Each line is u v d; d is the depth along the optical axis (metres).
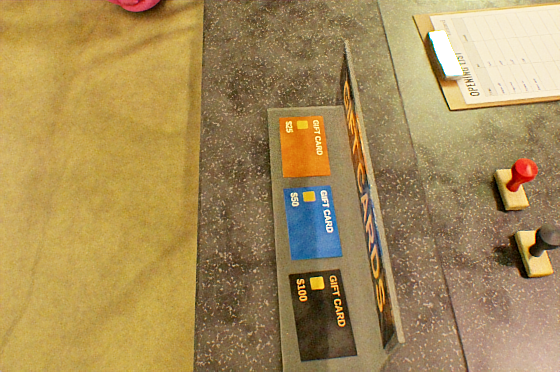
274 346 0.531
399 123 0.681
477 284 0.735
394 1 1.061
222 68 0.740
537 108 0.904
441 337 0.532
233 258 0.583
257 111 0.697
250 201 0.622
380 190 0.627
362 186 0.530
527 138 0.870
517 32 0.999
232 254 0.586
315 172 0.635
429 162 0.848
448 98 0.915
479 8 1.045
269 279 0.569
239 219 0.610
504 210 0.798
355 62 0.742
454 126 0.886
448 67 0.936
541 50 0.972
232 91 0.717
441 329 0.537
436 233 0.779
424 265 0.575
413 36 1.005
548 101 0.912
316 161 0.644
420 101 0.917
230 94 0.714
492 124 0.887
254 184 0.635
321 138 0.662
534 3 1.050
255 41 0.768
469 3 1.053
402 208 0.613
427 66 0.962
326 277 0.562
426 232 0.596
